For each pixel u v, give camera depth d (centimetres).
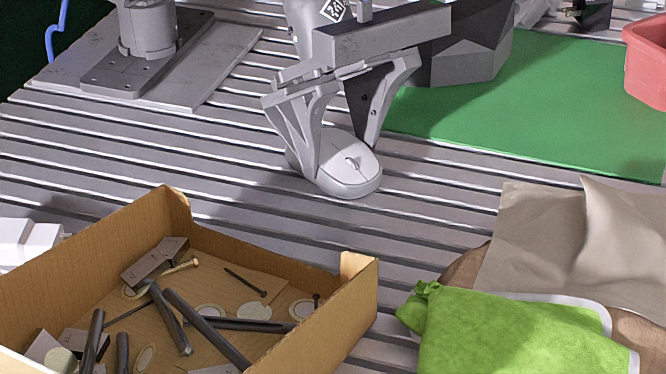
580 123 103.0
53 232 86.4
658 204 91.9
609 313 76.7
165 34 110.9
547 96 107.4
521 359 74.0
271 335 78.0
